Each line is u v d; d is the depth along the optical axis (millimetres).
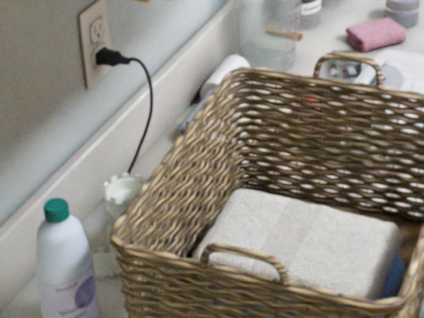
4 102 1267
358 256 1239
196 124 1314
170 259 1088
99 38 1434
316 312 1060
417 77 1725
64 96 1395
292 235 1280
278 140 1464
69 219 1201
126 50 1531
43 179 1389
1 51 1239
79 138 1456
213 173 1403
